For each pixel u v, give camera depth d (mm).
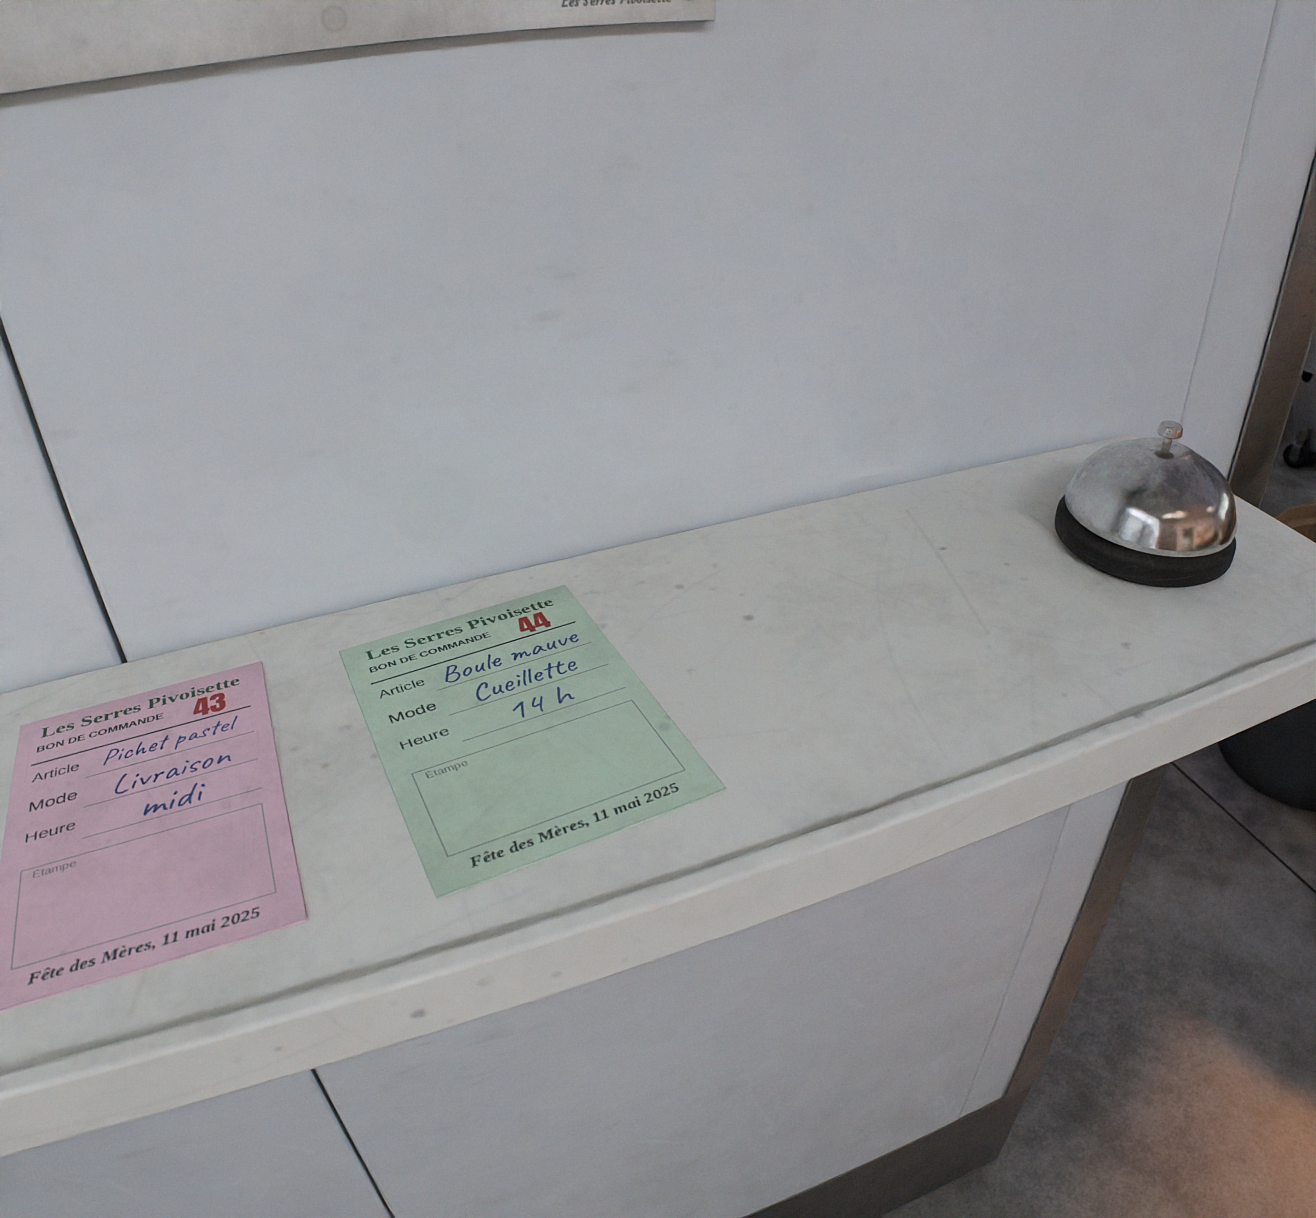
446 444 403
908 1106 970
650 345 414
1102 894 864
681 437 444
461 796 325
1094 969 1429
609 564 444
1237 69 446
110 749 345
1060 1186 1158
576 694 367
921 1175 1112
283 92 309
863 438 483
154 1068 240
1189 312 522
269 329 350
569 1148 753
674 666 382
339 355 366
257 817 317
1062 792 333
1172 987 1391
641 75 351
